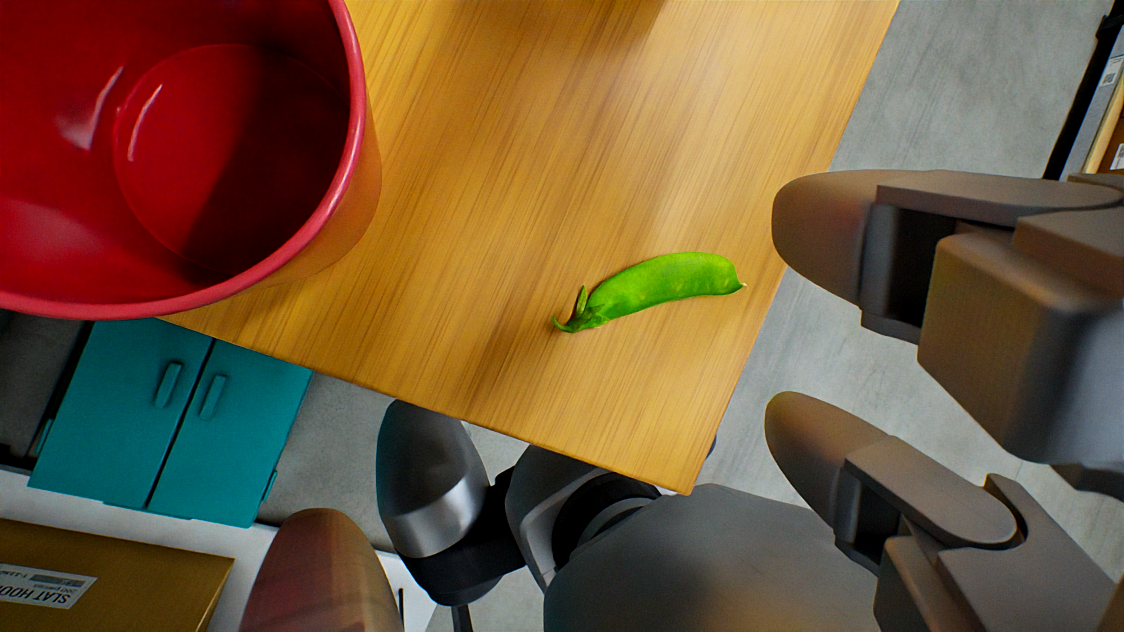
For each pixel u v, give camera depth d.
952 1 1.431
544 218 0.203
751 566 0.226
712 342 0.234
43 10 0.112
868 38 0.244
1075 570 0.078
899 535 0.092
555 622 0.252
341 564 0.066
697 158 0.221
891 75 1.391
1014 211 0.064
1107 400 0.051
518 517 0.368
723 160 0.226
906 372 1.533
